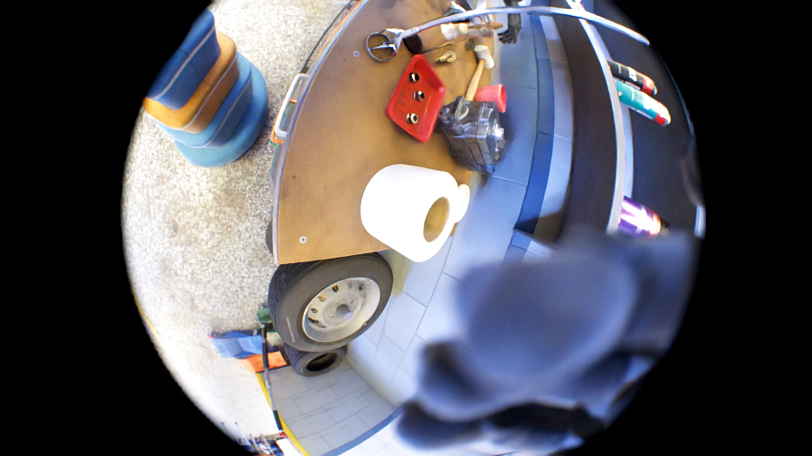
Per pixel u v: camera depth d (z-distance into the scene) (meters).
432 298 0.701
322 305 0.447
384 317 0.896
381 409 0.774
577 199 0.297
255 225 0.695
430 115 0.301
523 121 0.481
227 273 0.547
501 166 0.546
